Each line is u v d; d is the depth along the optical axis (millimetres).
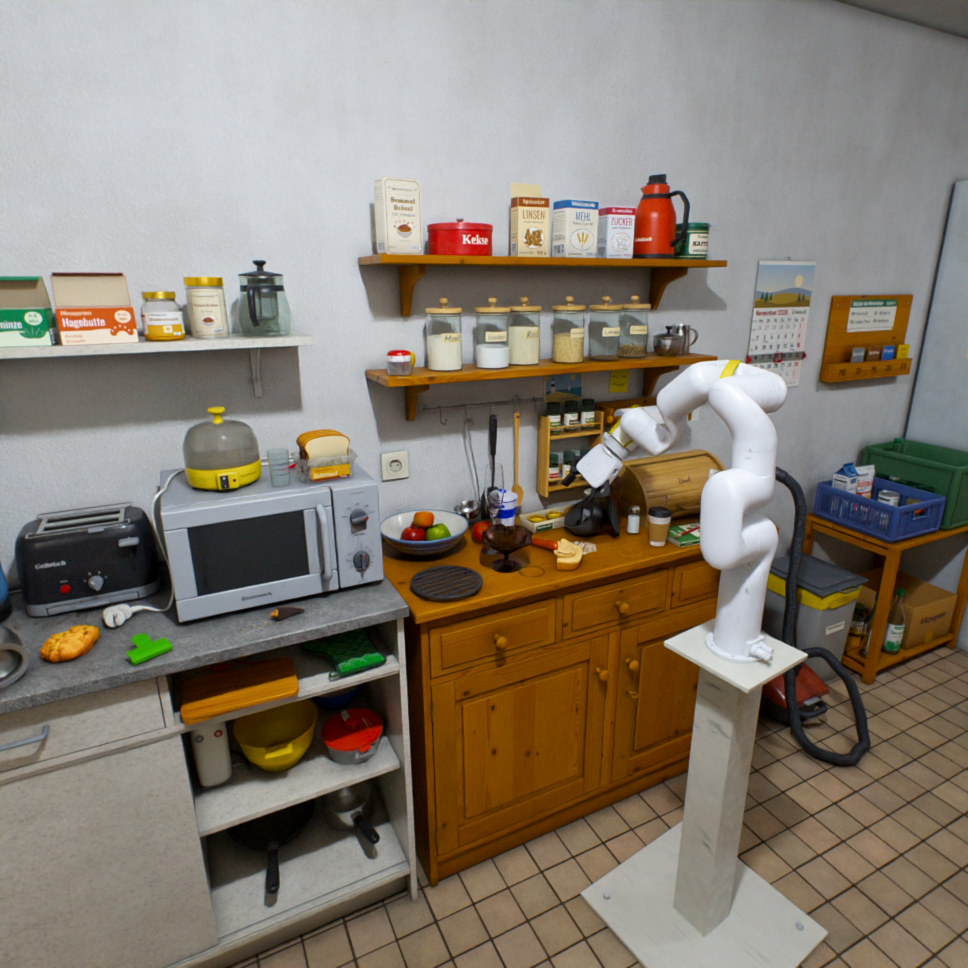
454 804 1689
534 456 2051
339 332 1668
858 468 2696
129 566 1405
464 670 1584
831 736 2310
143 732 1246
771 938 1586
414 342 1767
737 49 1987
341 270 1628
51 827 1223
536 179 1801
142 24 1319
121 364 1465
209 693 1336
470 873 1778
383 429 1794
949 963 1538
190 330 1510
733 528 1233
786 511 2715
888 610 2508
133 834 1302
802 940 1581
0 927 1231
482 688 1626
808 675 2367
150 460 1546
